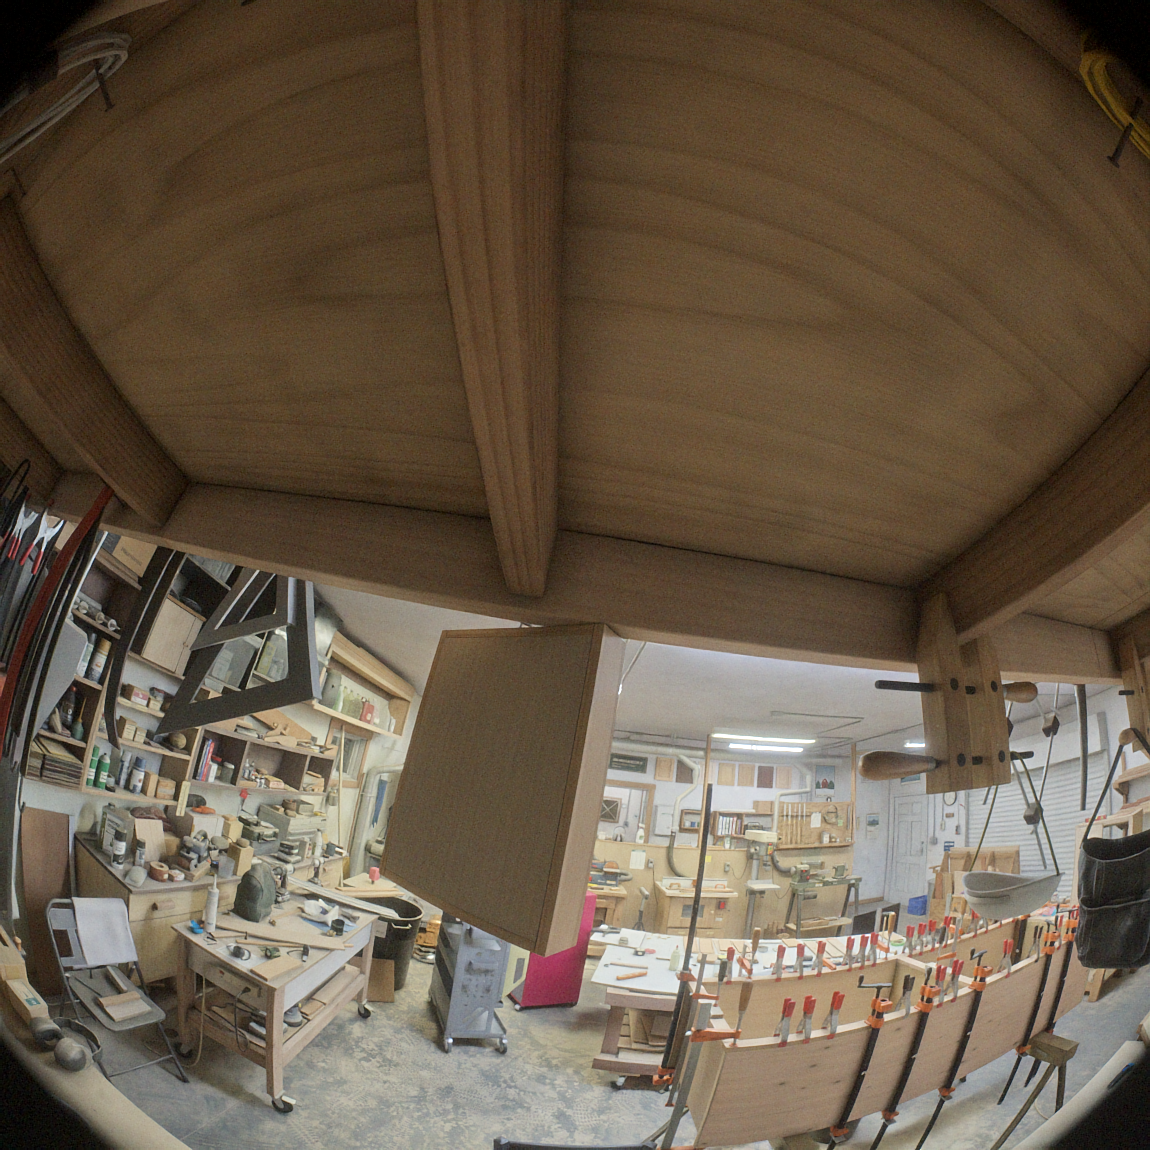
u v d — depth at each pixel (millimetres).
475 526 476
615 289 232
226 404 351
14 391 285
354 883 3178
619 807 8461
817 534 410
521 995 2244
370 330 274
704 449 341
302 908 1616
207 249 194
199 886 1237
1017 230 113
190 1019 638
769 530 420
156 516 440
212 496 486
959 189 113
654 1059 1414
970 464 276
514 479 275
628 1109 1091
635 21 89
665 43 98
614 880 3977
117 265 179
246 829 2029
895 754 318
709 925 3531
